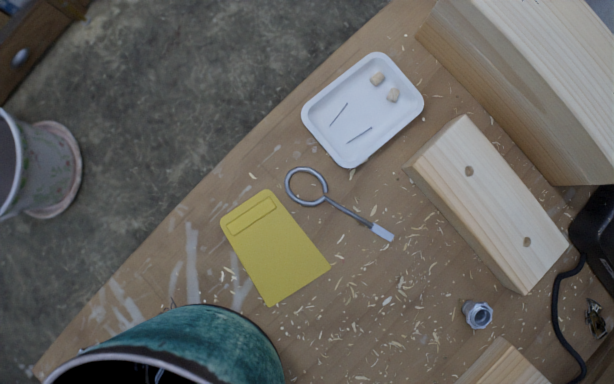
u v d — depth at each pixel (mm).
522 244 320
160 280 363
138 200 1214
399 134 369
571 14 257
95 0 1240
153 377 349
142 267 364
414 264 364
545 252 320
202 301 363
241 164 367
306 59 1231
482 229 321
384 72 365
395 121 363
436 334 362
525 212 321
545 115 289
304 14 1237
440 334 362
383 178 367
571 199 367
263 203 360
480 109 370
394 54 372
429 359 361
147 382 348
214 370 210
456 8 279
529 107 301
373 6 1239
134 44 1233
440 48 349
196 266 364
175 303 362
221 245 365
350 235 365
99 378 274
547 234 321
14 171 1158
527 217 321
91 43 1232
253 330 332
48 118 1223
